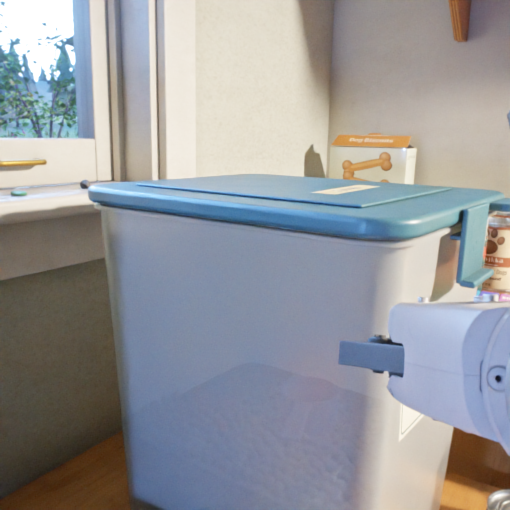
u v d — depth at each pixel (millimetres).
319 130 1252
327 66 1239
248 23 975
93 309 775
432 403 215
